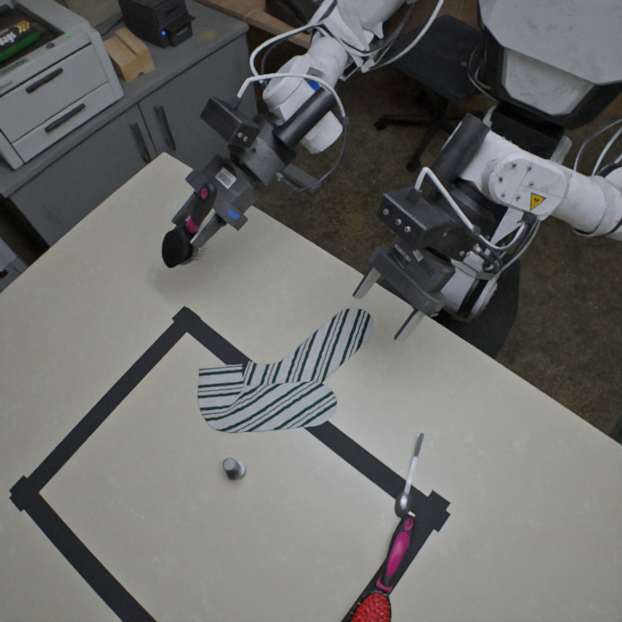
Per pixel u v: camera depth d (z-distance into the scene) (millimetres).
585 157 2077
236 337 807
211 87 1415
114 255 893
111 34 1351
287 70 643
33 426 735
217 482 694
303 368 776
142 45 1194
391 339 800
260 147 639
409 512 670
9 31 965
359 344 795
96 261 887
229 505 678
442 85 1628
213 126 568
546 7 541
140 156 1359
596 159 2071
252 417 736
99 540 653
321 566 637
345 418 738
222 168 665
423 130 2154
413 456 702
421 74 1661
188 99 1371
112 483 693
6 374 779
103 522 665
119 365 785
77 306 841
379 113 2213
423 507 672
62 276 873
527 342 1640
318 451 715
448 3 1951
